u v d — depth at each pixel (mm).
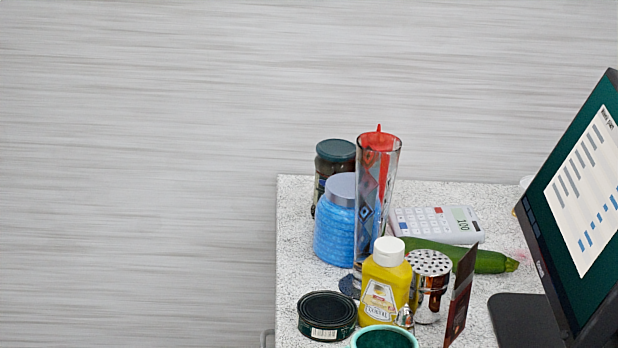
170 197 1952
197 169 1925
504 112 1887
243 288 2054
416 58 1833
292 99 1864
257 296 2064
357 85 1854
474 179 1951
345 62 1833
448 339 1494
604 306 1285
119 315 2076
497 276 1675
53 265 2016
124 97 1853
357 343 1379
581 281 1354
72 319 2078
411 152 1921
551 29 1814
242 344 2119
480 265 1658
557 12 1799
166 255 2012
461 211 1808
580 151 1495
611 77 1497
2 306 2059
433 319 1542
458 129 1901
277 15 1788
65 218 1967
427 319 1539
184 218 1974
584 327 1306
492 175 1948
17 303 2056
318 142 1744
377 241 1467
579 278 1361
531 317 1564
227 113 1873
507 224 1818
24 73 1826
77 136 1887
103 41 1802
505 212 1854
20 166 1913
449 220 1783
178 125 1882
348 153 1716
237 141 1900
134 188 1941
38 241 1990
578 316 1327
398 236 1737
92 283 2038
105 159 1910
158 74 1834
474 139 1911
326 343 1496
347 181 1660
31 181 1928
